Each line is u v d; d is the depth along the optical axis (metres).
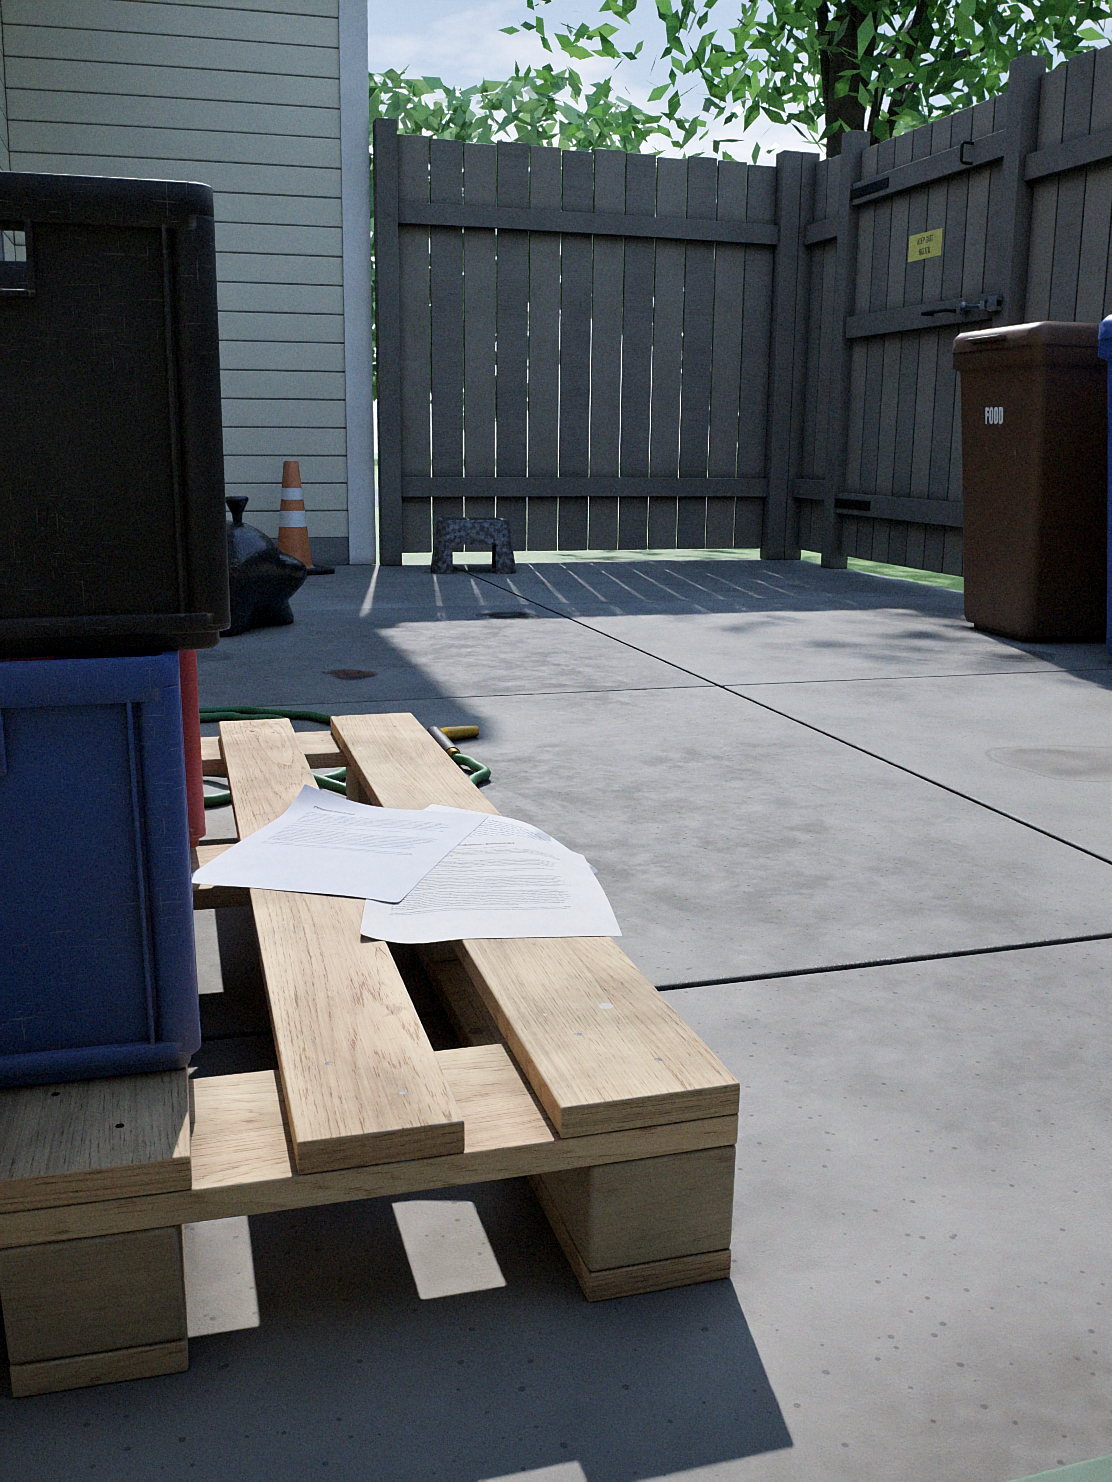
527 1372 0.768
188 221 0.731
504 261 5.655
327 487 5.691
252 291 5.422
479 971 1.001
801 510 6.216
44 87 5.031
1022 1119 1.066
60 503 0.747
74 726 0.765
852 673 3.161
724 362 6.037
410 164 5.455
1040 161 4.304
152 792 0.781
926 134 4.973
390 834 1.338
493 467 5.846
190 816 1.269
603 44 8.400
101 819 0.782
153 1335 0.751
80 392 0.737
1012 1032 1.226
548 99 9.514
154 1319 0.749
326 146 5.373
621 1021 0.913
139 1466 0.689
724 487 6.134
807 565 5.993
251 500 5.613
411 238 5.525
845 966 1.389
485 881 1.198
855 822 1.911
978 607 3.897
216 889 1.242
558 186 5.646
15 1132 0.753
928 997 1.304
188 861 0.803
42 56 5.004
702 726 2.549
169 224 0.728
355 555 5.776
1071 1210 0.936
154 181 0.720
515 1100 0.846
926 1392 0.752
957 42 10.227
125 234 0.727
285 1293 0.838
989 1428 0.723
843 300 5.580
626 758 2.285
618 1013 0.926
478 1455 0.703
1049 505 3.565
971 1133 1.044
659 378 5.967
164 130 5.188
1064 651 3.549
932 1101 1.095
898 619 4.161
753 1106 1.086
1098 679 3.122
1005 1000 1.298
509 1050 0.916
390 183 5.388
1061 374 3.467
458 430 5.765
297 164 5.358
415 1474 0.689
